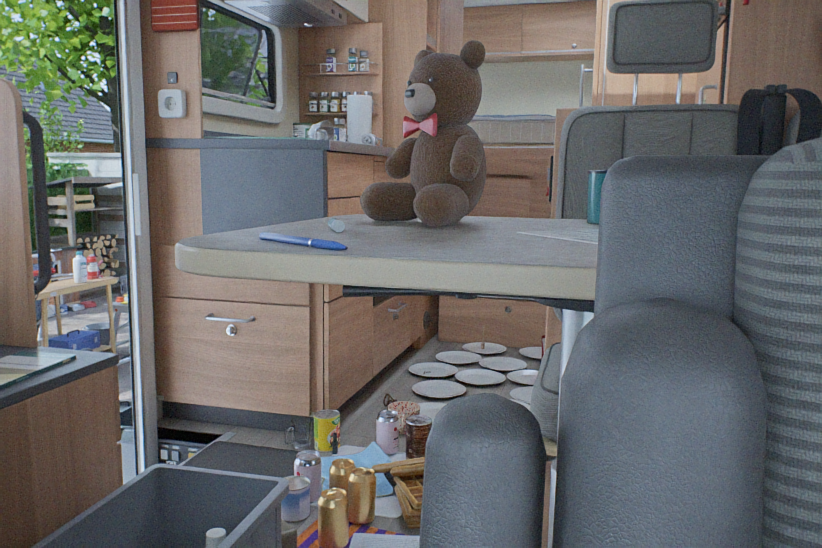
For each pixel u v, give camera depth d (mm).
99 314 7959
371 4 3050
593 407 282
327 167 1988
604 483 276
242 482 1356
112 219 9479
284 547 1424
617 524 272
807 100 1556
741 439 266
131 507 1318
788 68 1678
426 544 304
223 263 629
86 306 8298
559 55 4742
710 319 285
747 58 1699
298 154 1956
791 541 285
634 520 268
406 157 1006
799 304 291
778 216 301
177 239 2152
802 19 1656
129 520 1314
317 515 1654
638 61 1663
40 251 1423
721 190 350
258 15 2672
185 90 2056
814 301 288
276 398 2116
